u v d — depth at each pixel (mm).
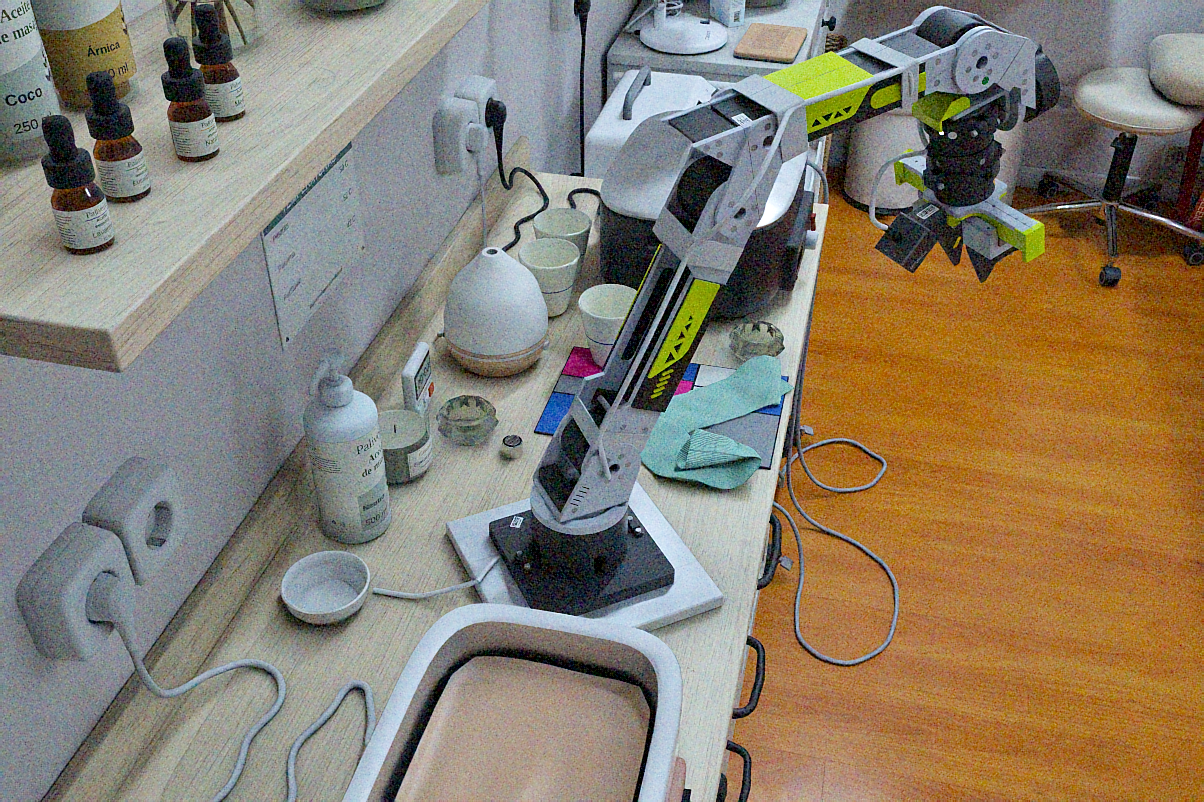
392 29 860
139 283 572
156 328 576
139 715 994
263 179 663
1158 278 3305
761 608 2296
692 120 964
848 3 3569
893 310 3167
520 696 964
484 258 1395
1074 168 3694
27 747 879
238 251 642
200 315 1029
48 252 596
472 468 1315
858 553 2420
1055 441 2717
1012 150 3446
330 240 1257
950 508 2531
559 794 891
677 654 1099
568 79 2137
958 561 2402
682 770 898
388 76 805
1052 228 3538
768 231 1464
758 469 1314
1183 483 2599
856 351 3010
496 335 1400
